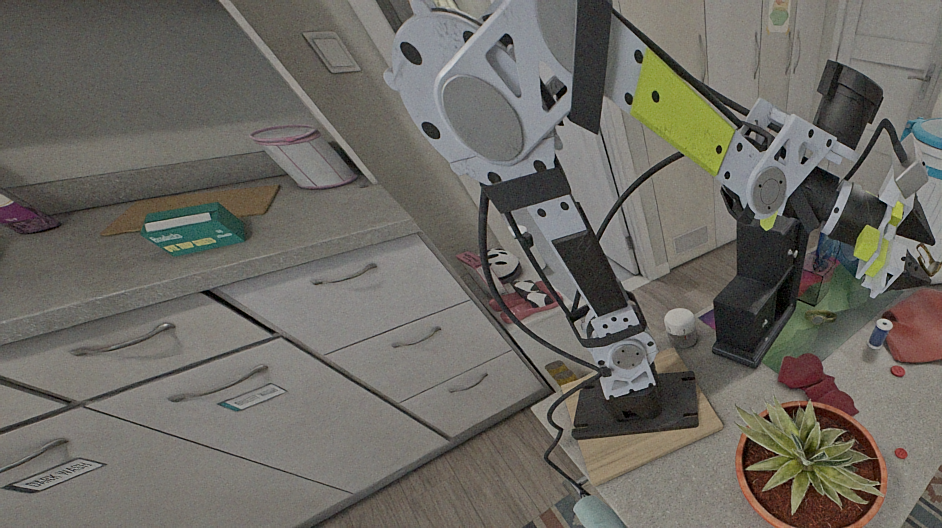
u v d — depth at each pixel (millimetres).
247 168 982
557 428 465
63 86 766
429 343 1125
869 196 360
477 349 1250
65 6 724
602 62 200
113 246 759
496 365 1340
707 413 530
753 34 1850
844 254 834
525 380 1478
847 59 2181
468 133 200
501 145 210
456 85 184
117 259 730
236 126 941
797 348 648
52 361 667
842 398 564
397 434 1223
